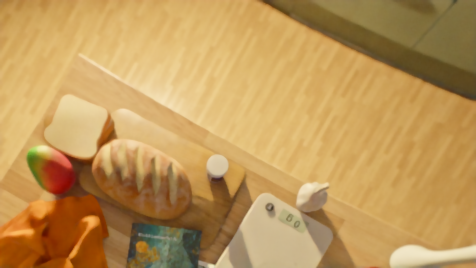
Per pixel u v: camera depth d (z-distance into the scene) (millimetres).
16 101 1574
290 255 561
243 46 1604
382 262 577
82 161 566
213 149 600
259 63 1595
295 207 588
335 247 580
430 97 1572
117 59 1597
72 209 575
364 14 1403
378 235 583
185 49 1603
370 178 1534
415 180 1533
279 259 560
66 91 611
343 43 1602
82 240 543
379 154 1546
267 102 1575
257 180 594
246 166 597
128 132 585
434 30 1347
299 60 1595
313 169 1540
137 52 1601
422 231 1508
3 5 1619
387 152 1547
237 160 598
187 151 581
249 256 561
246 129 1561
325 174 1537
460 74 1504
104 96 610
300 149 1550
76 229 570
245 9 1621
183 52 1601
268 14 1619
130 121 587
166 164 496
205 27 1613
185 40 1607
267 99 1577
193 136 603
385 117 1564
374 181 1533
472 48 1349
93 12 1619
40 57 1596
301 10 1572
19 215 585
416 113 1565
